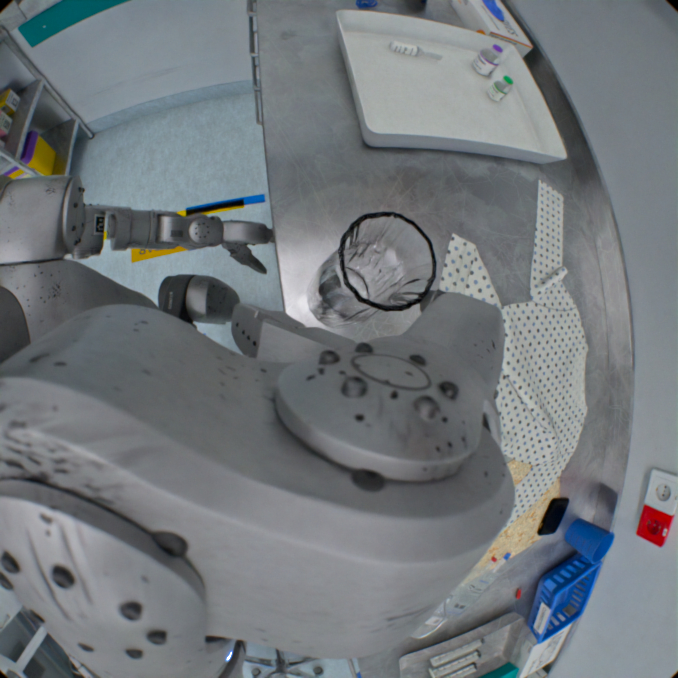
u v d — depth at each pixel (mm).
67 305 173
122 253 1153
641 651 221
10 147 549
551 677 479
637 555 366
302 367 54
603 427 495
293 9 373
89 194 1104
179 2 552
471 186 430
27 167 643
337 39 389
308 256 394
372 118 400
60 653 982
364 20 361
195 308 558
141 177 1150
